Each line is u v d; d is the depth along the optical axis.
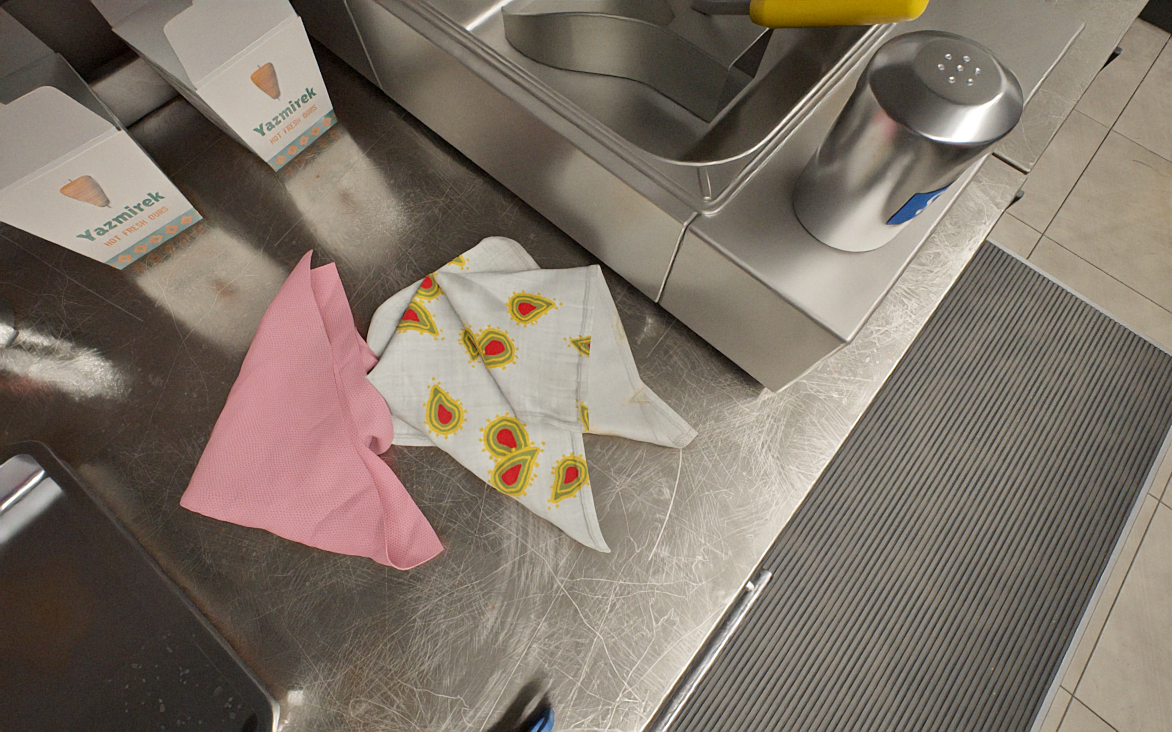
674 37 0.411
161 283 0.417
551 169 0.366
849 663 1.128
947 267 0.441
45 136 0.314
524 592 0.345
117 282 0.416
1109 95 1.737
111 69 0.436
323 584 0.343
